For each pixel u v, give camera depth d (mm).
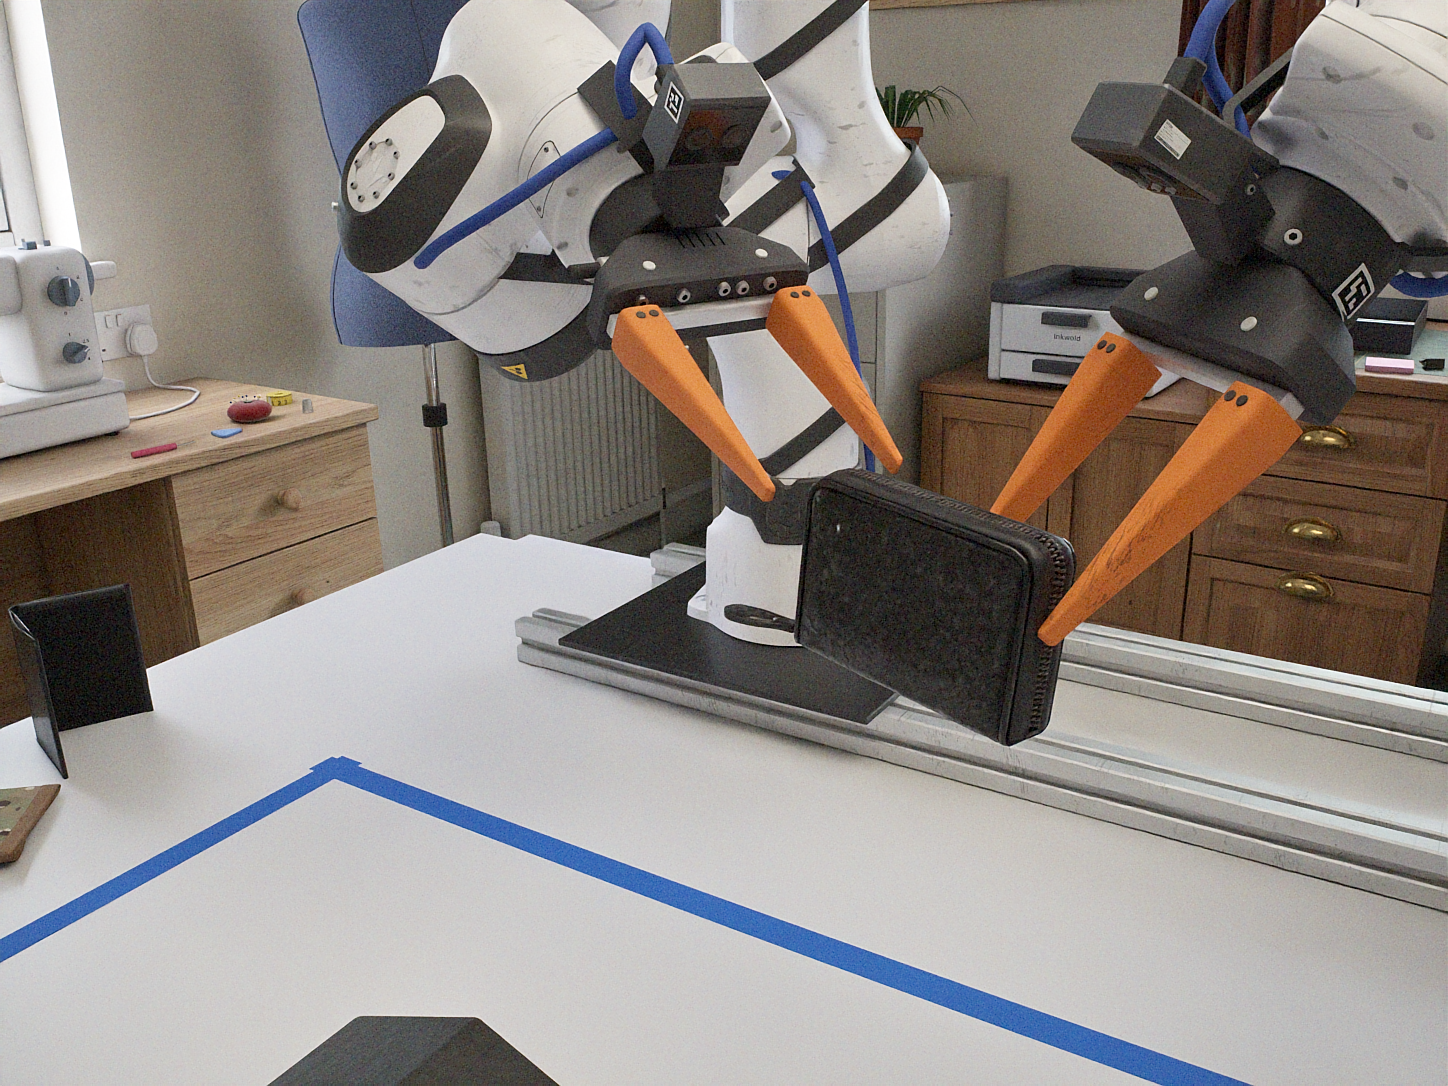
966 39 3083
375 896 815
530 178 594
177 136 2253
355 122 2182
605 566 1389
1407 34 417
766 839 869
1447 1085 631
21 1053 678
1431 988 701
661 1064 665
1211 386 460
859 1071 657
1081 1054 663
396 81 2166
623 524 3364
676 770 962
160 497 1845
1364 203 426
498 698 1086
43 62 2057
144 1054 678
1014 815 889
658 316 553
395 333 2302
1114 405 497
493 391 2920
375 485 2774
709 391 533
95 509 1969
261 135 2392
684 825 888
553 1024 697
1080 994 709
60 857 863
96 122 2128
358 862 852
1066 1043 671
